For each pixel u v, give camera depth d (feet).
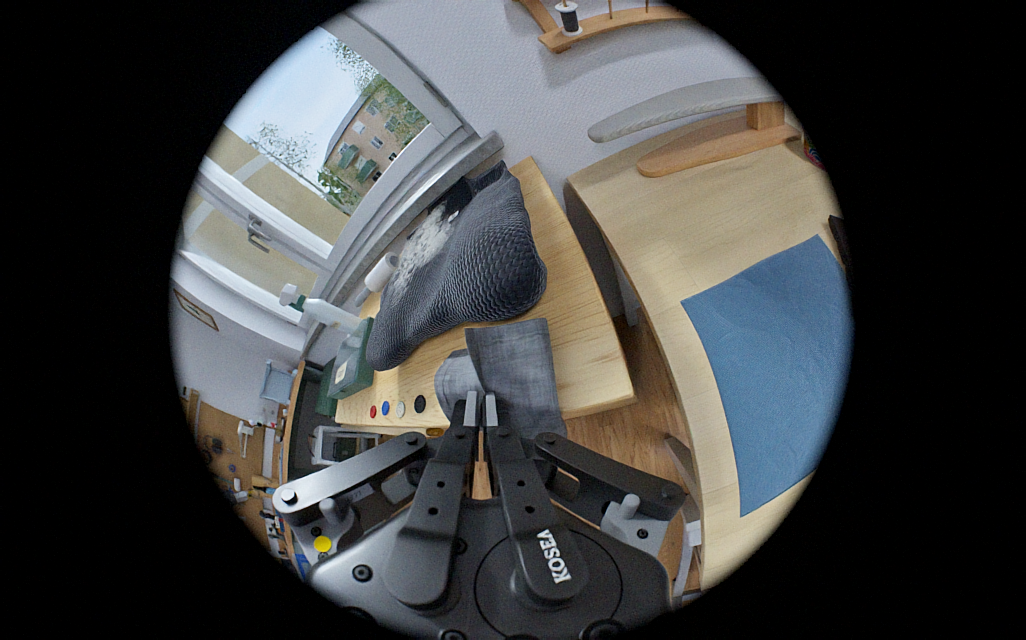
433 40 0.507
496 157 1.158
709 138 0.659
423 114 1.162
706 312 0.517
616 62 0.625
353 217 1.797
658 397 2.231
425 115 1.170
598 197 1.007
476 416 0.295
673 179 0.771
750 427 0.309
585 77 0.732
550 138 1.067
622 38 0.484
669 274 0.644
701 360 0.481
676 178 0.763
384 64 0.744
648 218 0.781
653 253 0.711
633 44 0.500
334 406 2.479
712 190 0.627
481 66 0.678
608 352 0.423
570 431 2.681
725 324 0.466
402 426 0.701
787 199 0.369
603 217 0.930
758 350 0.372
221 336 2.477
